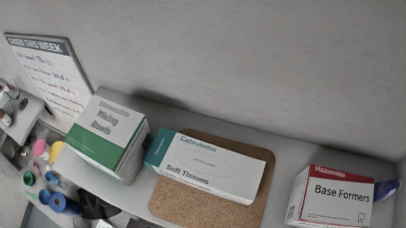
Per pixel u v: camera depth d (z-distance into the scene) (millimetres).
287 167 471
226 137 516
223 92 461
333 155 483
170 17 345
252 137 516
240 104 475
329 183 352
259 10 288
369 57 271
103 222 1026
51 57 545
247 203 408
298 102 412
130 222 1005
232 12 306
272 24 300
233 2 291
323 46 295
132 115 418
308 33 289
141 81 520
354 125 404
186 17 337
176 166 420
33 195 1081
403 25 197
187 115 549
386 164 454
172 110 557
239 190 393
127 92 582
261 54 352
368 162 464
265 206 419
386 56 253
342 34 265
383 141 406
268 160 480
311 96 387
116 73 525
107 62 499
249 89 429
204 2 305
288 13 276
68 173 448
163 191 438
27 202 1689
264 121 497
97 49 469
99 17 384
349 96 350
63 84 662
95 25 406
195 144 448
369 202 318
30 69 676
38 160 1244
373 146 434
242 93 445
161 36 386
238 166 421
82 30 429
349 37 263
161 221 402
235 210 416
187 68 435
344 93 350
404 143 379
